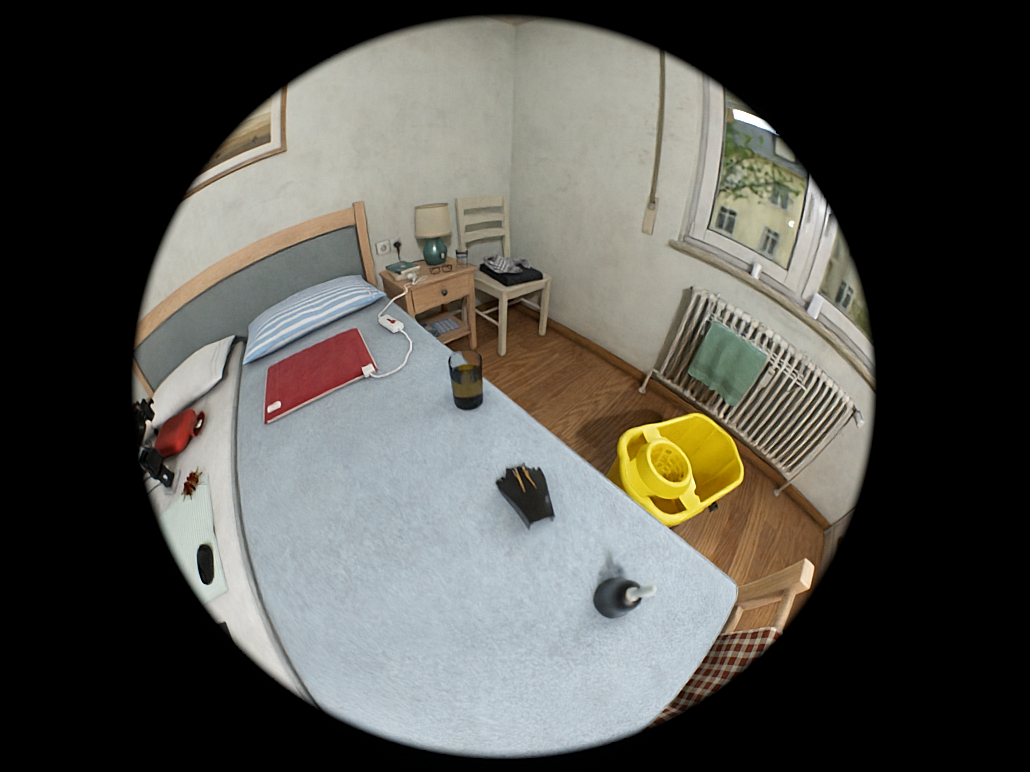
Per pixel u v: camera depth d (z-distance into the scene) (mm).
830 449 622
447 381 722
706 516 920
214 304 731
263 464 478
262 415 591
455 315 1997
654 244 1129
